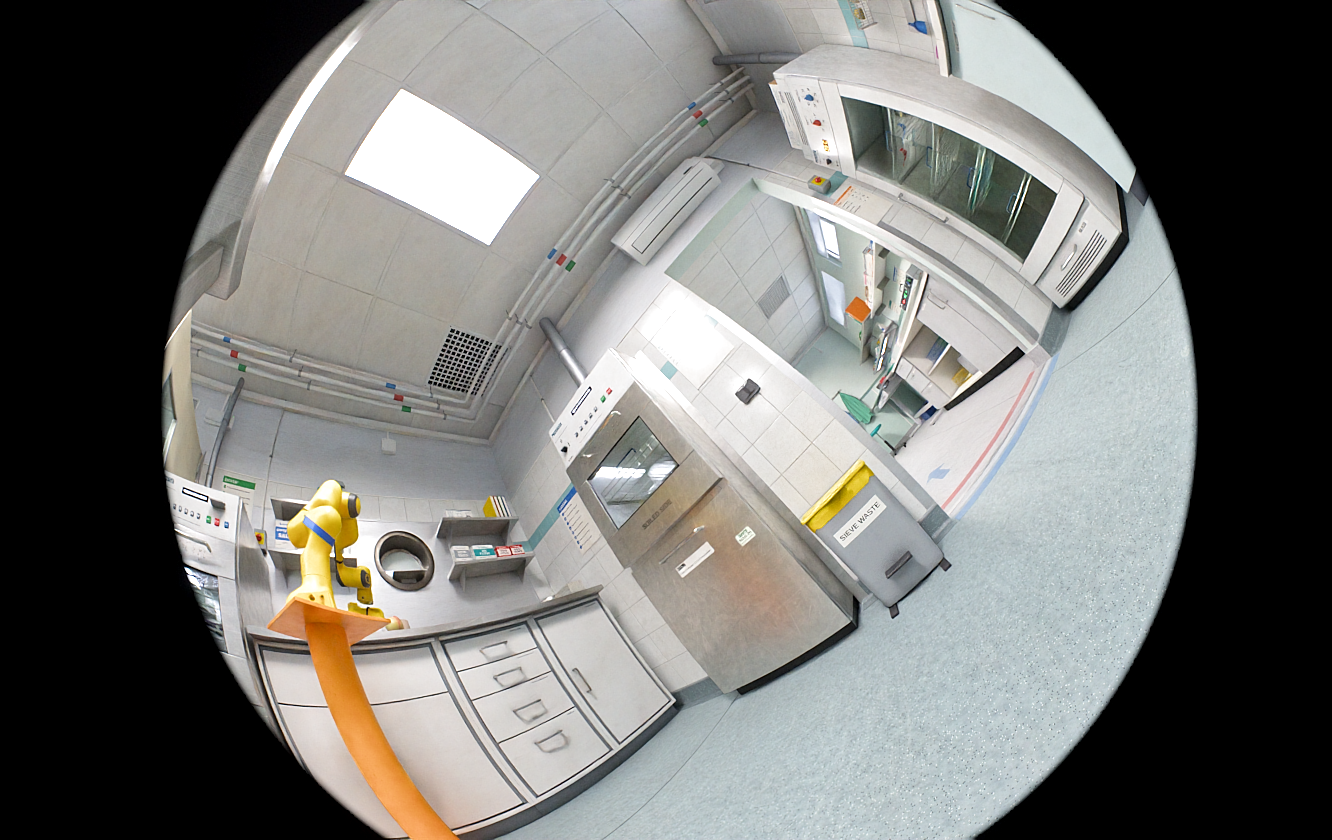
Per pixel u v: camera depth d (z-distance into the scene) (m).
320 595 0.335
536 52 0.827
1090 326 0.399
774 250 3.404
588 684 1.039
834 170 1.427
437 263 1.469
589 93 1.229
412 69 0.459
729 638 1.050
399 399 1.703
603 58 1.055
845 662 0.706
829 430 1.282
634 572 1.328
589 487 1.521
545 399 2.328
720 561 1.142
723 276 3.232
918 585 0.761
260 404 0.758
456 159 1.092
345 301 1.124
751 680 0.957
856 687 0.531
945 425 2.440
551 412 2.258
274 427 0.840
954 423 2.106
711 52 1.270
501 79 0.866
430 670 0.645
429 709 0.506
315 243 0.744
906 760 0.183
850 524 0.918
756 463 1.426
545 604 1.263
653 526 1.295
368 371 1.515
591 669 1.157
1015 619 0.256
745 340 1.562
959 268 1.021
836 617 0.876
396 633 0.625
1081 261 0.370
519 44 0.722
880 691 0.440
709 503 1.213
